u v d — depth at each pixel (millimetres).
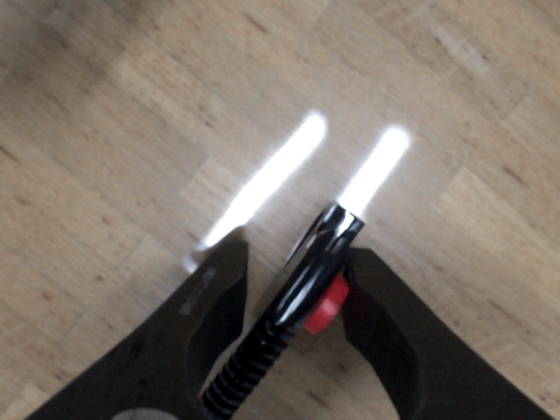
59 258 180
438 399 101
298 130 175
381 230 179
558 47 171
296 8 170
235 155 176
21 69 173
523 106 174
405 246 179
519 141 175
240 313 144
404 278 180
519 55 172
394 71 173
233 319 141
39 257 180
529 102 173
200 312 122
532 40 171
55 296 182
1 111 175
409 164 176
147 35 172
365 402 186
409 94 173
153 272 181
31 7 171
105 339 183
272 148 176
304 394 185
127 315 182
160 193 177
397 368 124
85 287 181
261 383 185
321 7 170
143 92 174
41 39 172
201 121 175
